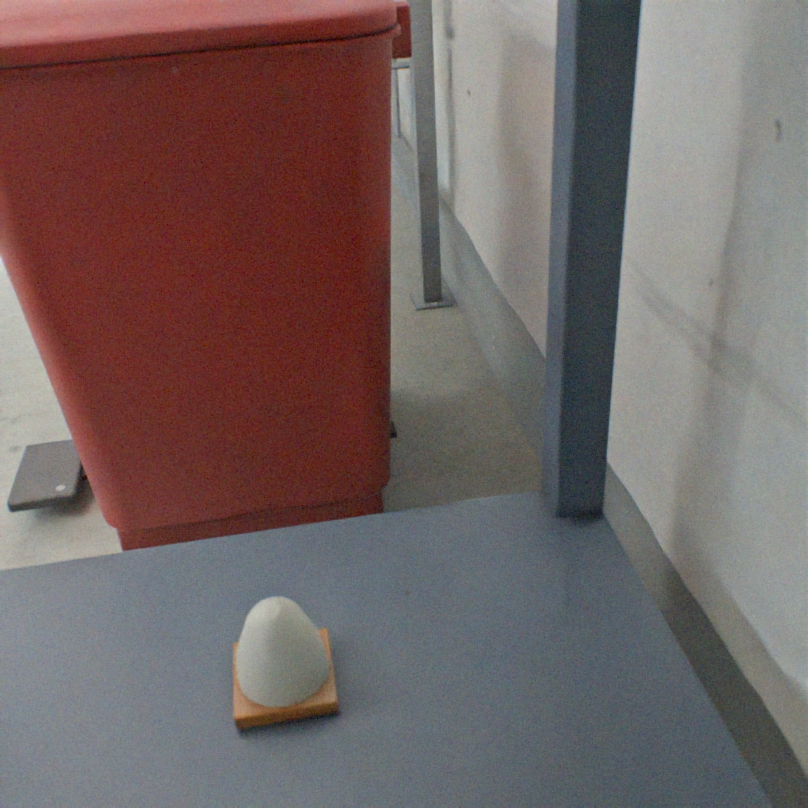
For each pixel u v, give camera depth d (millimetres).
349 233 660
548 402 519
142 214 627
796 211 397
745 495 479
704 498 529
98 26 563
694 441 533
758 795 378
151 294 661
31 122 581
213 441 743
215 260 655
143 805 390
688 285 513
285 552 525
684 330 526
